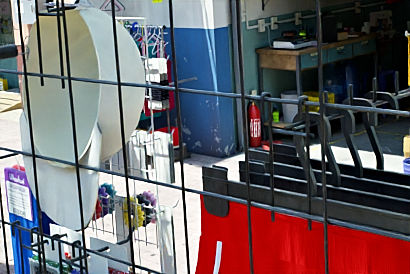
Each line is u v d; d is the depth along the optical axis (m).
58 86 1.240
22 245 1.275
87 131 1.241
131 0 9.329
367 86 10.593
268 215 0.943
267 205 0.891
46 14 1.128
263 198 0.943
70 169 1.158
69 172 1.161
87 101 1.254
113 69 1.099
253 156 1.059
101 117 1.094
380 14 10.144
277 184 0.981
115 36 1.013
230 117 8.789
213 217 1.010
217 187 0.991
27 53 1.201
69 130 1.236
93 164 1.105
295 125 0.873
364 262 0.861
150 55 8.819
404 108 10.389
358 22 10.347
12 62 13.316
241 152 8.917
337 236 0.881
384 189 0.925
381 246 0.844
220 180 0.984
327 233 0.834
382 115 10.107
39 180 1.204
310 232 0.905
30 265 1.302
